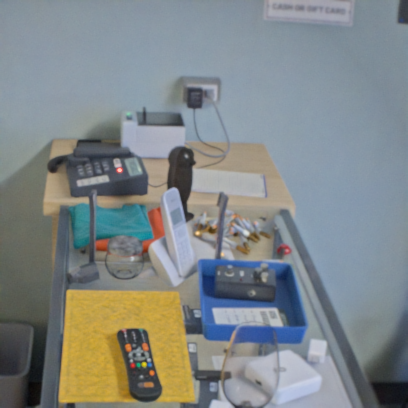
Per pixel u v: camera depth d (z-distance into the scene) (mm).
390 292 2720
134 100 2412
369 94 2394
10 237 2623
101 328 1562
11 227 2607
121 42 2329
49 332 1570
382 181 2529
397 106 2410
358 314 2760
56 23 2301
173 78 2380
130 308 1625
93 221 1727
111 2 2272
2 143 2475
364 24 2290
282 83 2383
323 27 2299
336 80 2375
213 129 2454
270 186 2179
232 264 1727
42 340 2805
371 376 2884
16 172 2519
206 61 2354
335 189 2544
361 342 2814
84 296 1662
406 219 2591
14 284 2703
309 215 2587
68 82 2386
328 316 1632
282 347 2822
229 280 1647
